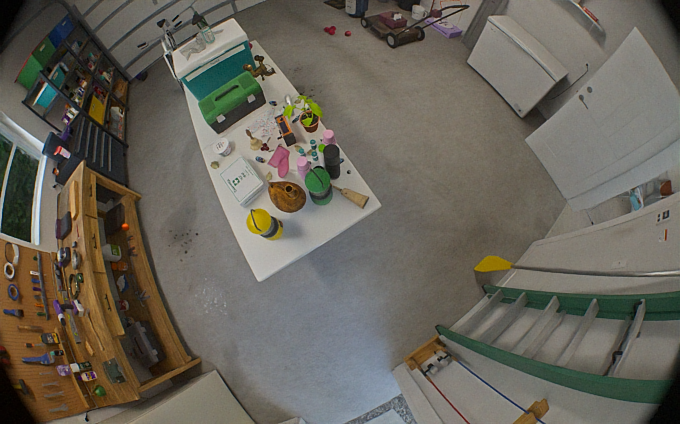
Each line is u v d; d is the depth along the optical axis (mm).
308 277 1758
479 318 1301
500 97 2332
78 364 509
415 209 1913
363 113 2198
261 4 3040
